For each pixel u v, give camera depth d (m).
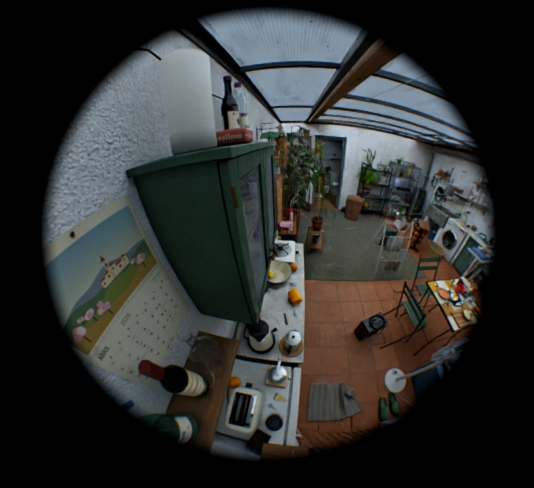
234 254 0.342
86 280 0.165
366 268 2.440
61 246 0.124
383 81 0.624
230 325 0.905
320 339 1.570
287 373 0.673
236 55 0.502
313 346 1.508
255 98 1.169
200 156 0.215
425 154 2.920
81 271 0.158
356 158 3.550
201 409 0.292
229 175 0.245
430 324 1.343
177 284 0.448
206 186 0.258
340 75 0.611
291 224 2.114
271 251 0.829
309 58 0.540
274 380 0.611
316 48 0.436
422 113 0.915
